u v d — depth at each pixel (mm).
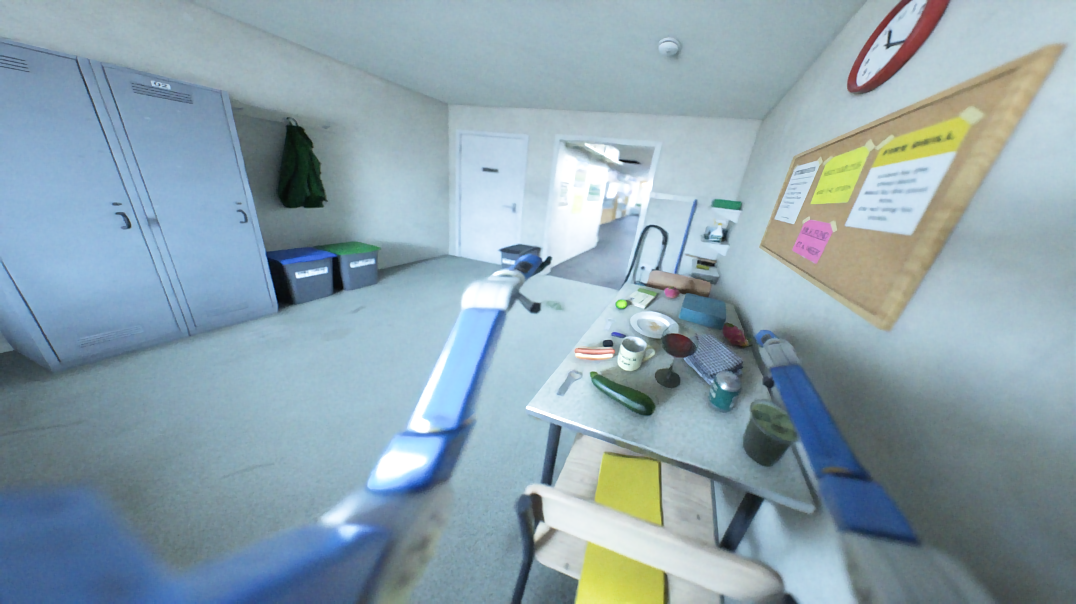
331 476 819
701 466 480
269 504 737
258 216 1674
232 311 1433
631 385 661
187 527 674
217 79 1411
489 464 907
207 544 650
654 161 2246
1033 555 217
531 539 432
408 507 234
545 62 1478
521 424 1071
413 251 2721
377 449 912
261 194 1661
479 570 661
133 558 92
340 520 223
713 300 1169
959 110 382
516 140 2554
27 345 1034
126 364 1125
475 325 361
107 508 105
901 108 522
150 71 1242
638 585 457
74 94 948
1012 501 237
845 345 493
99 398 970
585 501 367
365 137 2086
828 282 578
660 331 938
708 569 350
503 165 2660
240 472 801
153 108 1087
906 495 322
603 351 748
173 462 805
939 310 344
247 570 146
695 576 376
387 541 205
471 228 2968
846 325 505
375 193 2256
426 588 623
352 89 1937
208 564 151
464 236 3024
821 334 572
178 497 728
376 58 1714
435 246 2952
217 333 1374
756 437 493
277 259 1606
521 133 2520
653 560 389
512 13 1077
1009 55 347
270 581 141
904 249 408
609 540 395
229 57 1427
